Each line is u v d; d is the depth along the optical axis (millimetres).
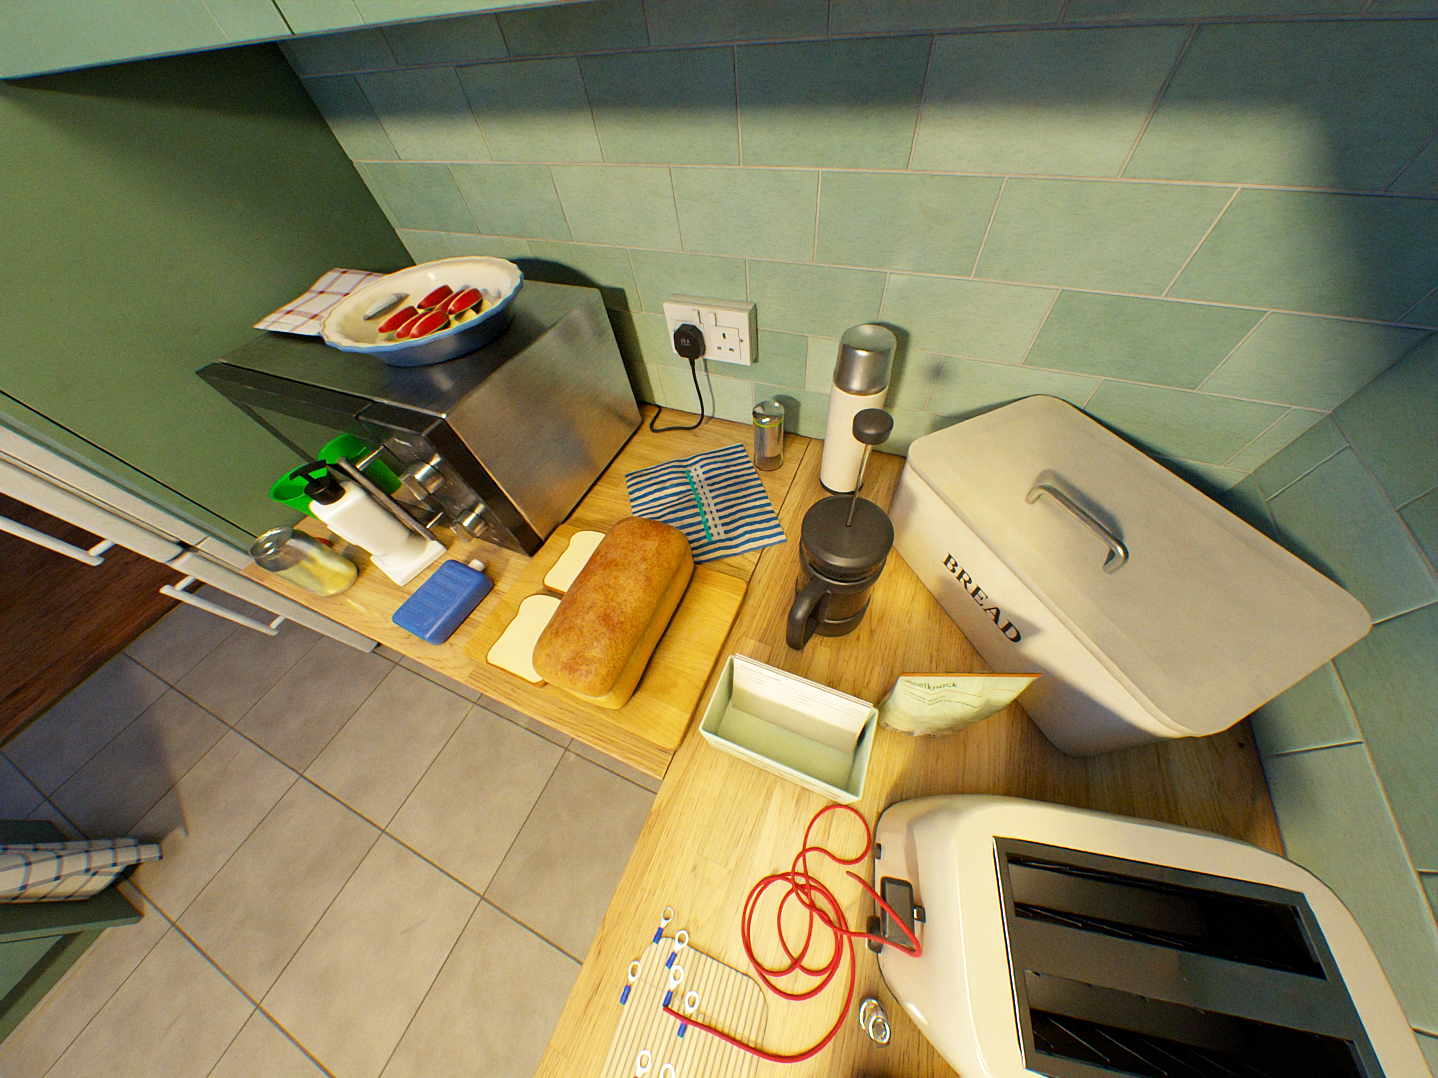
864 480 719
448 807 1260
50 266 476
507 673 525
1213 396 495
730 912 400
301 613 1305
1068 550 416
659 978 374
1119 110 358
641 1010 363
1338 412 453
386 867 1181
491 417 518
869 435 313
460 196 670
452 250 764
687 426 839
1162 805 423
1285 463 500
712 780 467
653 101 480
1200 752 448
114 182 500
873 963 372
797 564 628
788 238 539
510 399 536
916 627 556
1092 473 474
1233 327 439
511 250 715
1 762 1431
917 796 444
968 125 400
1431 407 372
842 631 539
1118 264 437
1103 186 397
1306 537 453
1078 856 262
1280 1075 237
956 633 547
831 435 612
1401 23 278
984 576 465
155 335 559
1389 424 402
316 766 1355
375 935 1094
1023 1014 224
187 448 613
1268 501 509
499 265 600
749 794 457
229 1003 1032
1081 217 420
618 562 482
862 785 374
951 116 400
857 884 405
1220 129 344
